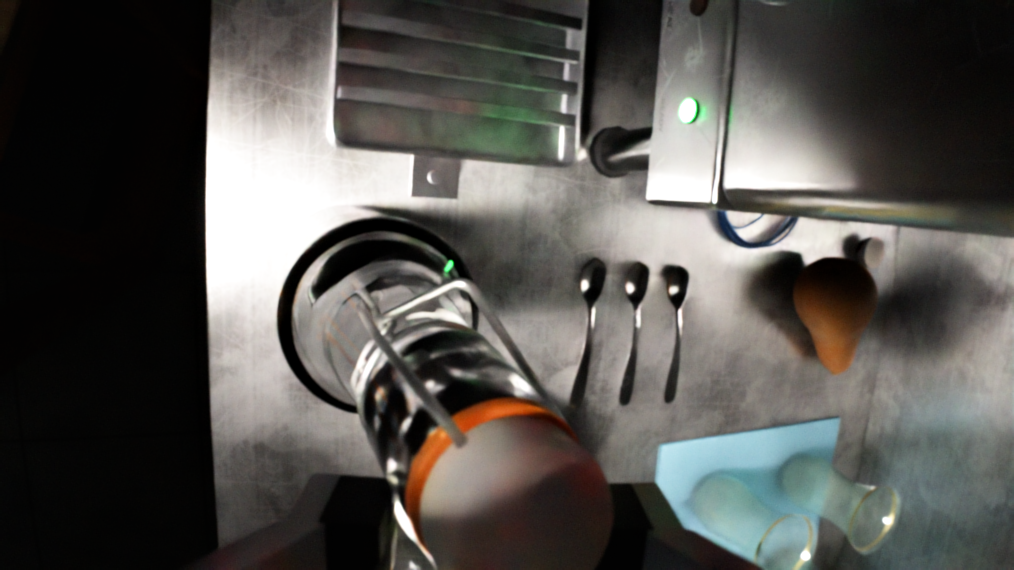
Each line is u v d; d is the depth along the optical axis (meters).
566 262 0.389
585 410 0.416
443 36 0.311
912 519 0.505
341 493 0.089
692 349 0.446
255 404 0.325
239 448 0.325
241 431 0.324
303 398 0.335
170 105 0.857
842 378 0.527
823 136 0.191
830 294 0.427
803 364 0.501
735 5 0.232
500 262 0.370
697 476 0.467
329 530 0.081
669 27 0.271
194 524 1.113
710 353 0.454
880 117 0.170
